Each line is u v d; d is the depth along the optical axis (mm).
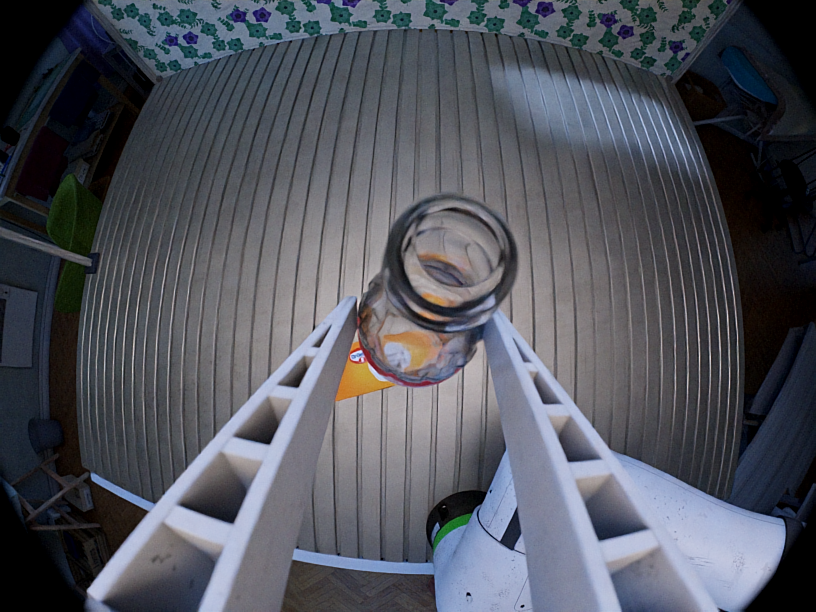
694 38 443
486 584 236
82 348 526
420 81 623
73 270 798
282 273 540
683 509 161
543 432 53
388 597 1187
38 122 818
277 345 520
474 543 272
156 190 585
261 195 568
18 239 311
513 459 65
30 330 1210
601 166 567
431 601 1179
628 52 592
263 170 578
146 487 471
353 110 597
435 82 609
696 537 137
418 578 1208
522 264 534
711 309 511
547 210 552
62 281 765
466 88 603
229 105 619
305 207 566
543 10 536
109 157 1689
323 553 455
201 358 518
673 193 557
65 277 771
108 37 978
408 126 586
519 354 78
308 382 62
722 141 1606
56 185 1092
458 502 445
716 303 515
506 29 623
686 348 504
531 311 533
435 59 637
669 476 202
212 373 514
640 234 541
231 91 628
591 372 501
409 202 557
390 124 588
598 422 485
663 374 494
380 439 492
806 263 1422
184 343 527
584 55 632
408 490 487
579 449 53
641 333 509
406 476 491
